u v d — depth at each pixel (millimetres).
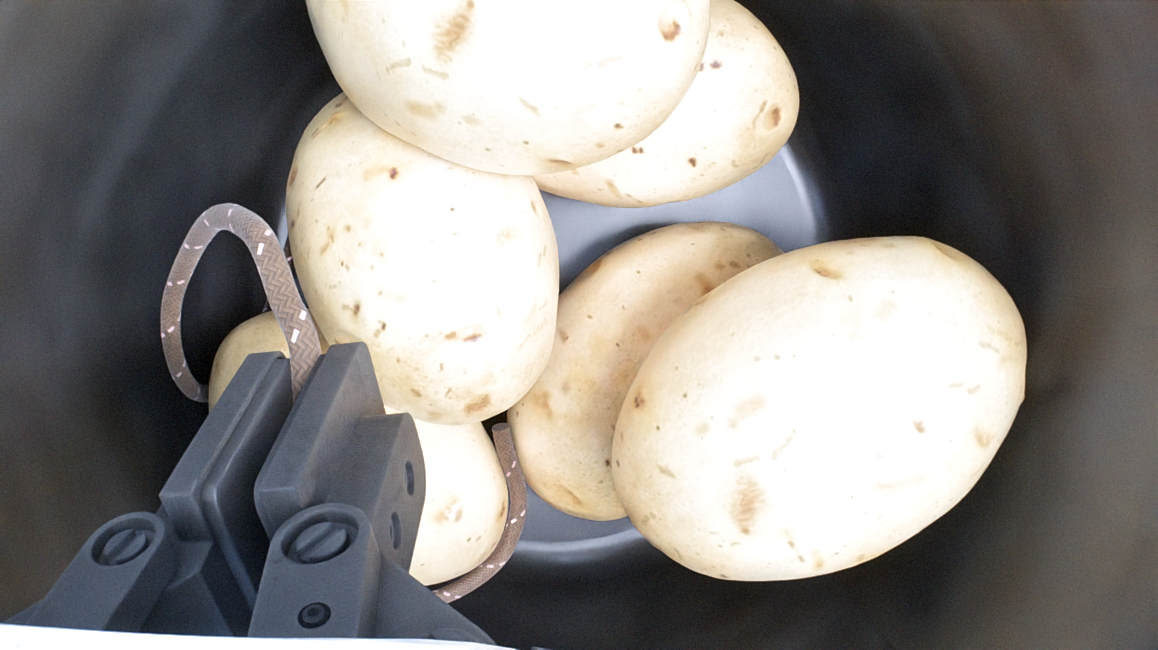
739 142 195
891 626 189
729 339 168
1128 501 137
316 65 251
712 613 243
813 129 264
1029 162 167
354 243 178
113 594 83
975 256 198
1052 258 167
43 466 165
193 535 99
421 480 128
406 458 121
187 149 216
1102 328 151
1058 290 166
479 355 180
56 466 170
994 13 153
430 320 175
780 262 178
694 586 260
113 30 163
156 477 204
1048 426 167
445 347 177
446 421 191
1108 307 149
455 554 225
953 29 170
